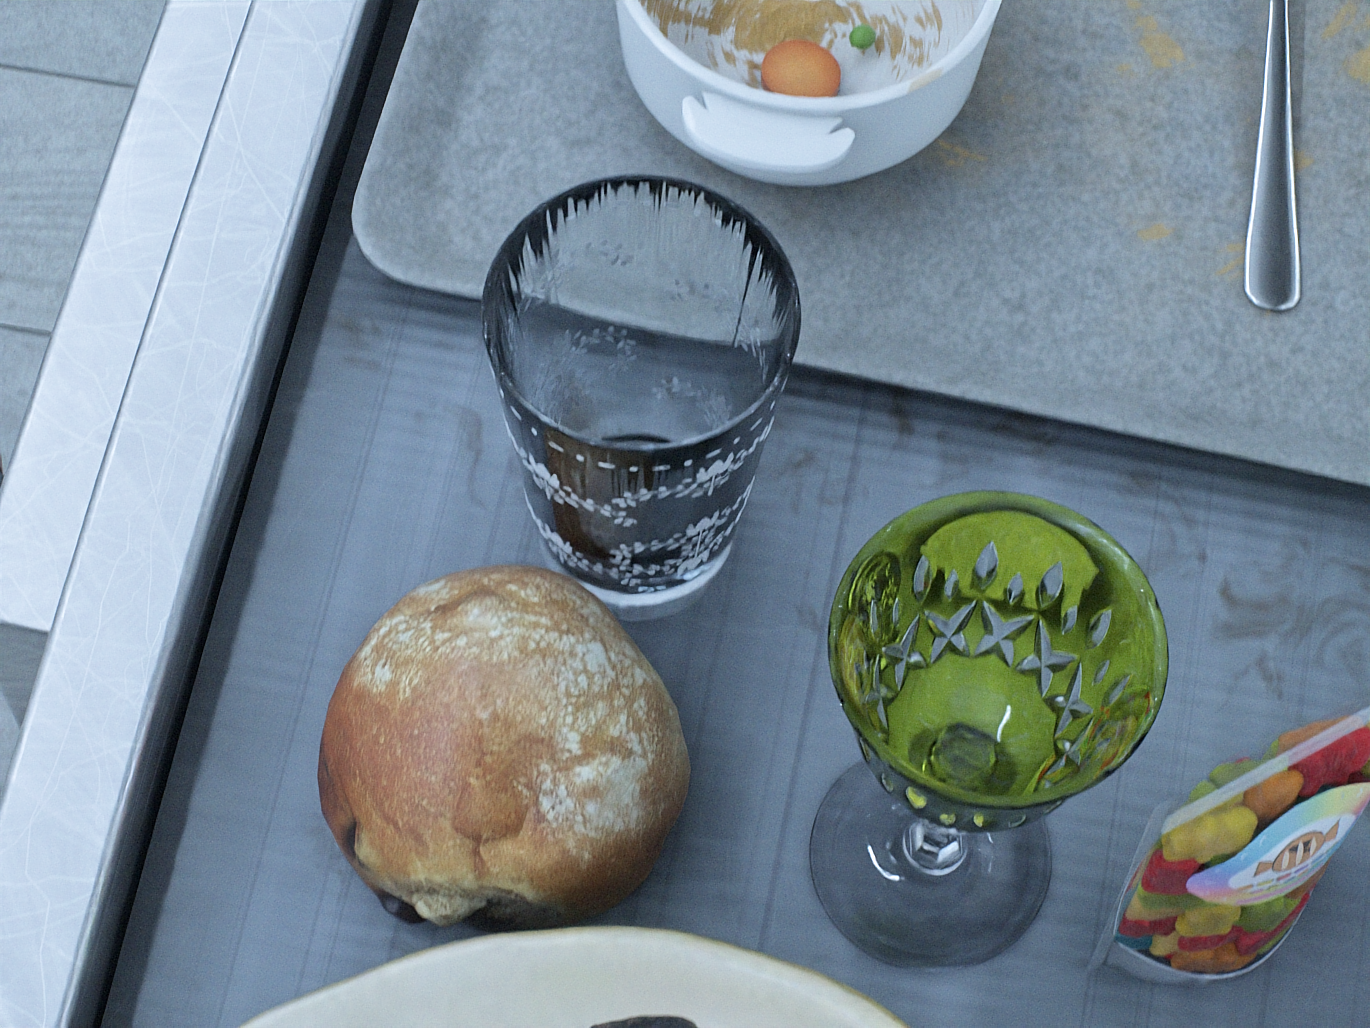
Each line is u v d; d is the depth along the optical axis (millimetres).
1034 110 891
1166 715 808
